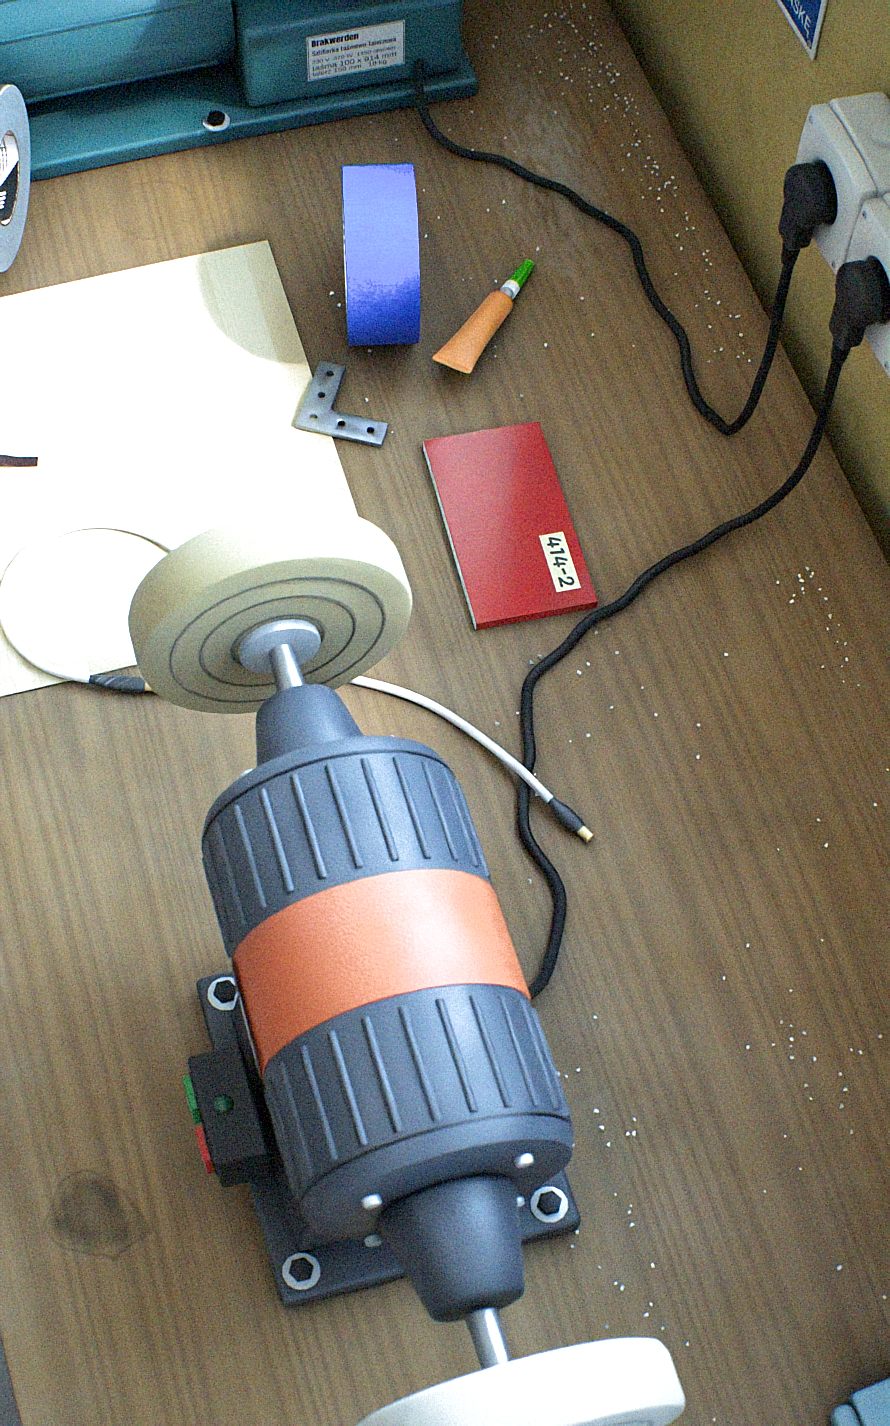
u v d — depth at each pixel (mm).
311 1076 901
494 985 926
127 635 1283
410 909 925
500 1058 901
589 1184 1116
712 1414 1053
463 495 1335
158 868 1205
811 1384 1062
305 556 1011
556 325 1420
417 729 1257
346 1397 1053
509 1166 906
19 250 1445
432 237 1459
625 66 1557
